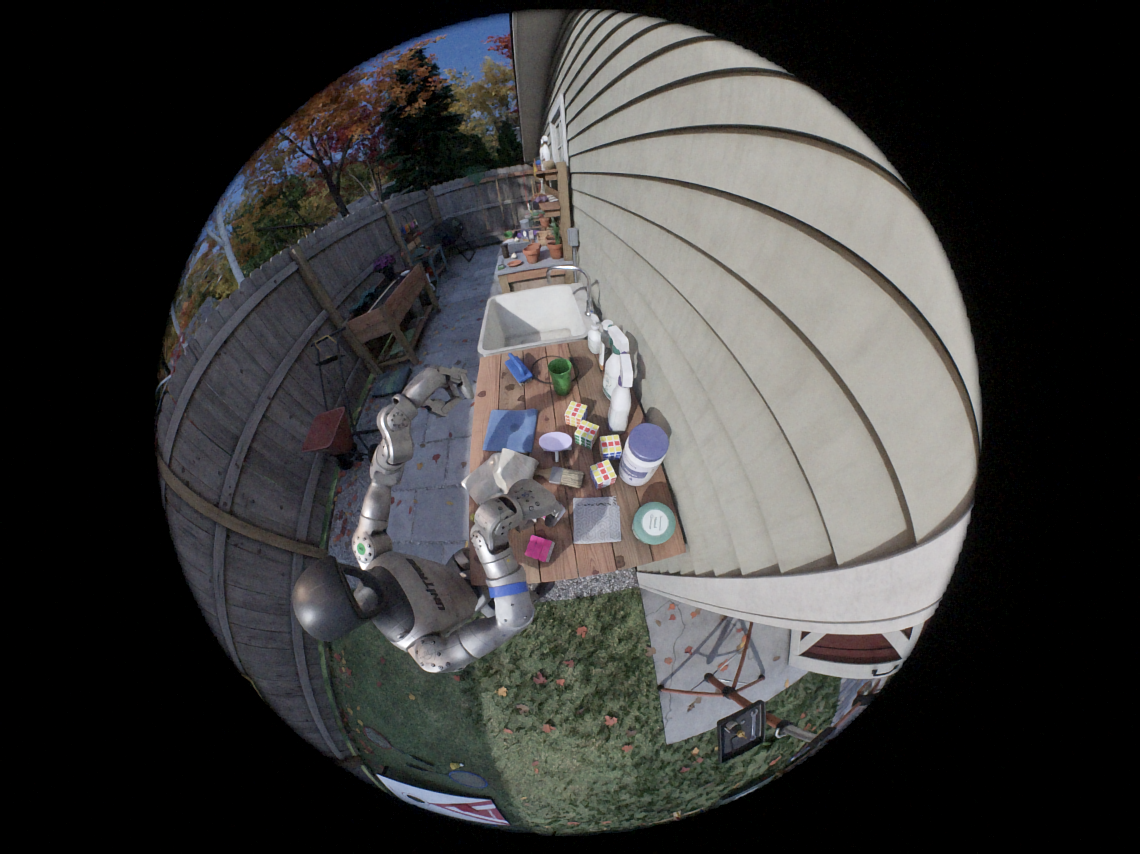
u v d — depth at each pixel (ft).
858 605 0.308
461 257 14.987
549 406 2.834
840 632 0.333
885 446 0.340
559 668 3.092
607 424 2.648
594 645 3.296
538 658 3.219
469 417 6.366
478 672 3.002
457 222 12.142
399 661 2.920
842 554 0.466
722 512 1.403
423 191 10.808
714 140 0.580
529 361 3.288
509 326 5.147
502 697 2.680
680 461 1.955
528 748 1.963
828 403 0.585
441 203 12.253
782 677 2.078
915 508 0.198
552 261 5.284
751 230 0.705
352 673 2.424
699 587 1.616
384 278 7.777
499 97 20.325
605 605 3.706
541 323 5.221
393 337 8.434
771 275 0.696
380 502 1.335
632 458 1.858
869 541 0.364
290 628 2.027
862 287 0.334
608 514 2.102
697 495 1.709
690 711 2.214
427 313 9.163
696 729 1.896
